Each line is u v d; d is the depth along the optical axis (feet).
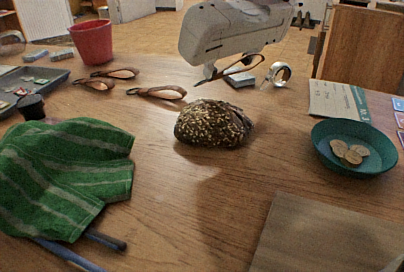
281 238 0.784
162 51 9.573
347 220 0.823
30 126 1.154
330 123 1.240
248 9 1.143
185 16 1.050
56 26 9.655
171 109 1.478
